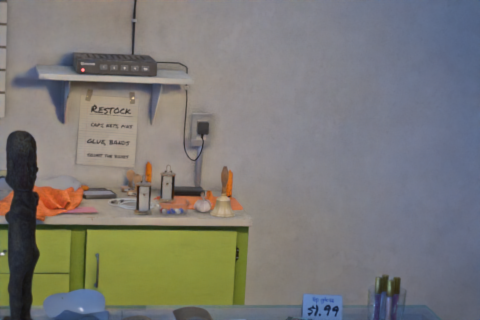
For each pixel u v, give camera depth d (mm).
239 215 4276
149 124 4569
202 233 4234
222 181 4243
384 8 4664
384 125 4744
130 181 4532
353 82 4691
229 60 4587
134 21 4479
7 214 2771
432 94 4759
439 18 4711
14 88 4458
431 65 4738
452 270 4902
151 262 4218
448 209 4854
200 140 4571
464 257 4902
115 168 4577
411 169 4796
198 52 4560
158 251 4215
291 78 4643
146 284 4228
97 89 4514
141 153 4586
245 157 4663
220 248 4255
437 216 4850
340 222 4779
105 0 4464
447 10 4712
